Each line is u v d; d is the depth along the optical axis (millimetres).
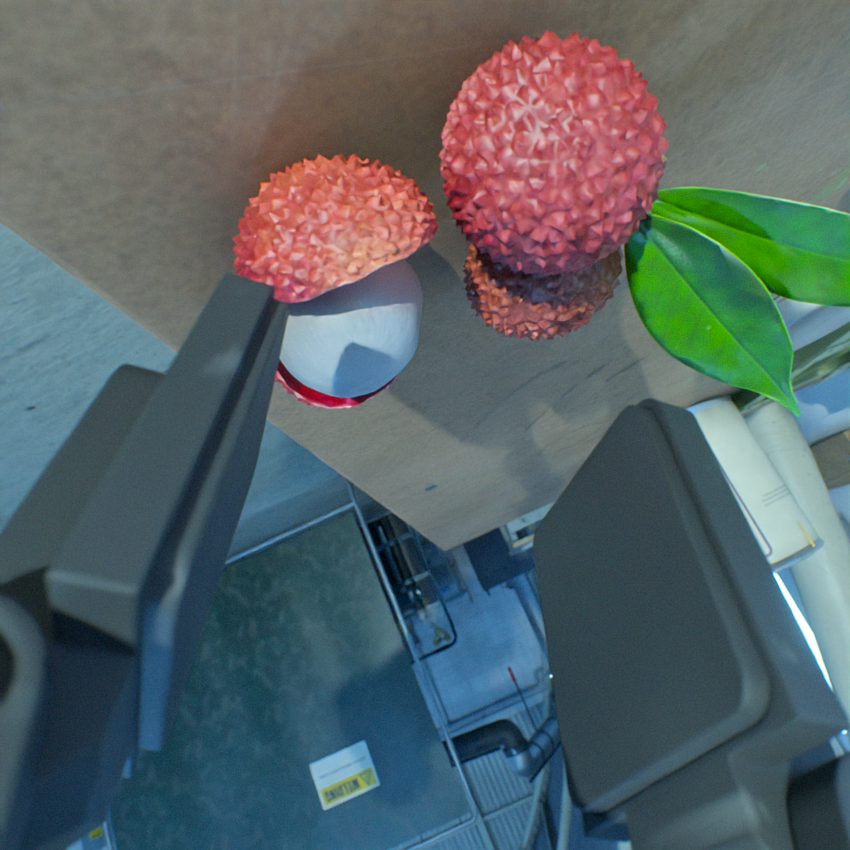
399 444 281
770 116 153
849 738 824
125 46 75
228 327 55
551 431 398
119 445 51
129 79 79
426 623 4397
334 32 85
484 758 7461
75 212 94
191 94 84
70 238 98
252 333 55
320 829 2863
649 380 380
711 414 550
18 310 1308
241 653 3147
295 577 3221
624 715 59
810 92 151
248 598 3222
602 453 77
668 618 56
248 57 83
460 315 184
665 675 55
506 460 425
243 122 92
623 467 71
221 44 80
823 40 133
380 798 2873
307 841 2857
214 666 3142
